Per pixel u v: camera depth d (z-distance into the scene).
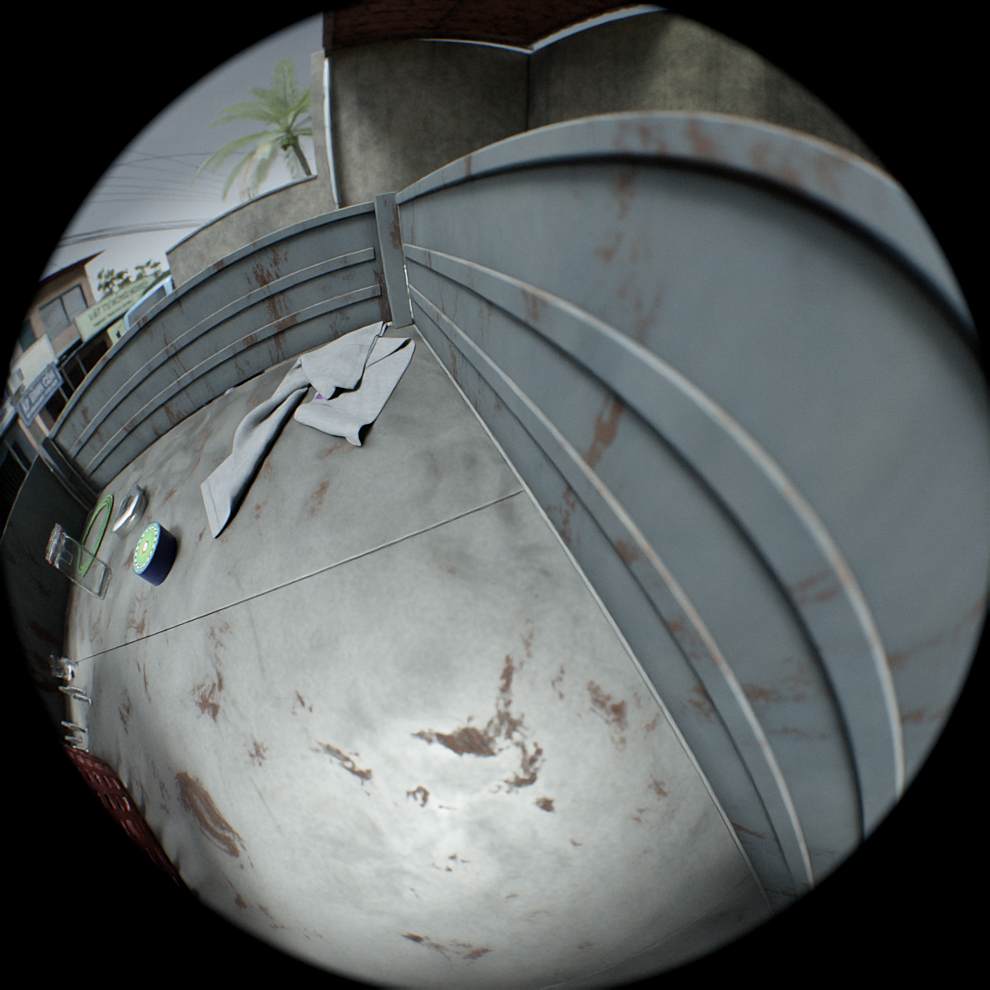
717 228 0.060
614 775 0.174
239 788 0.112
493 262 0.226
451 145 1.478
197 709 0.157
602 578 0.265
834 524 0.060
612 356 0.150
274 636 0.244
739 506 0.105
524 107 1.192
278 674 0.218
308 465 0.397
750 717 0.103
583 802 0.159
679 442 0.130
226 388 0.568
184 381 0.454
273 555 0.305
